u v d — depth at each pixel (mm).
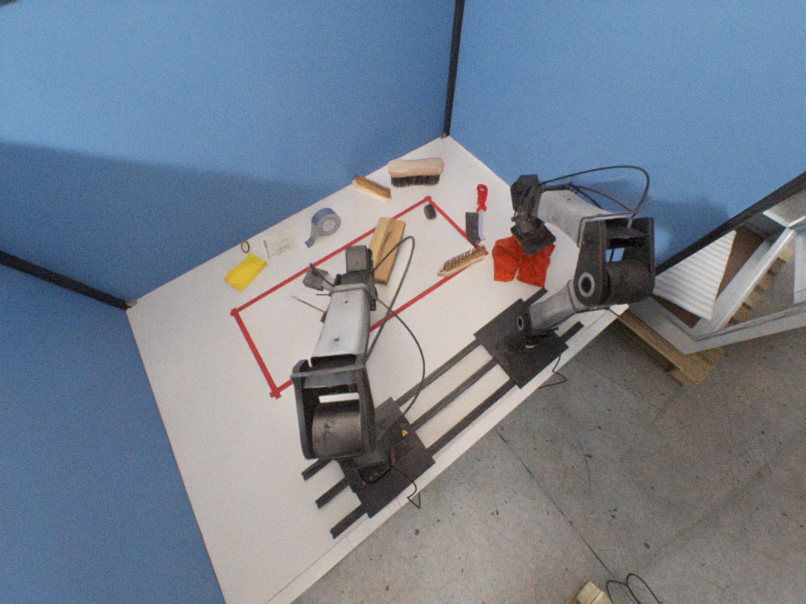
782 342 1536
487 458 1339
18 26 406
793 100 421
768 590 1127
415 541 1216
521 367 729
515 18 679
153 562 503
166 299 855
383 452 474
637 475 1299
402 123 965
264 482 658
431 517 1250
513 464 1327
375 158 1010
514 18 681
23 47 422
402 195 1005
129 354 752
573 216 437
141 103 547
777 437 1350
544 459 1333
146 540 515
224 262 905
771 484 1273
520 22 675
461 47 849
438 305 832
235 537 617
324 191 983
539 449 1350
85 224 637
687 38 474
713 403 1418
